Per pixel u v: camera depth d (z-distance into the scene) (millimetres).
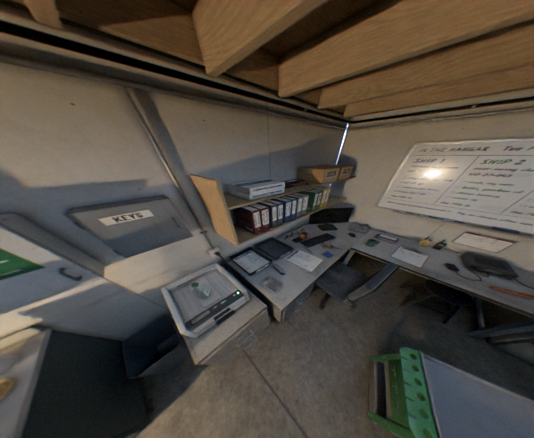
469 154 1074
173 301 857
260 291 1052
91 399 680
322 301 1466
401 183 1433
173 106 599
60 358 691
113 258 756
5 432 449
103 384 768
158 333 1148
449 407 571
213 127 730
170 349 1179
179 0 445
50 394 581
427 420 522
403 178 1401
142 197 696
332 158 1629
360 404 911
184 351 1035
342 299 1201
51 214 544
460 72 630
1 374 566
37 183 489
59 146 478
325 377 1023
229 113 743
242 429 833
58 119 452
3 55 346
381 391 924
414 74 709
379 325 1326
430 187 1311
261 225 1011
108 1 388
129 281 877
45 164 479
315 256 1400
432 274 1176
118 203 615
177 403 924
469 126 1019
